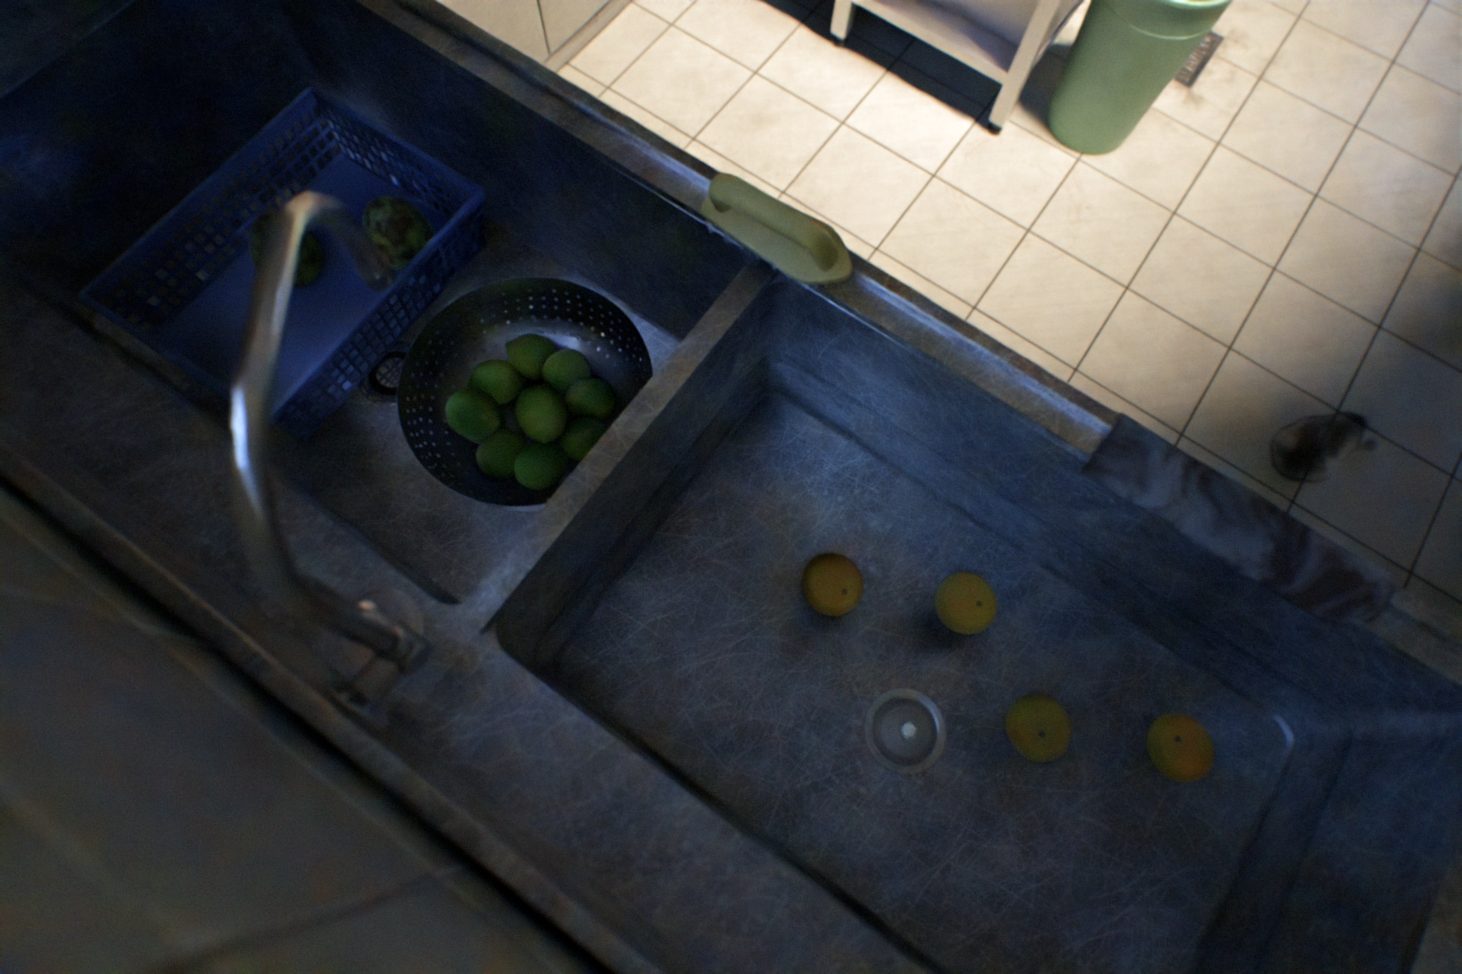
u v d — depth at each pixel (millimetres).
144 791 338
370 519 1048
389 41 983
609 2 1962
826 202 1904
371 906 389
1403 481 1728
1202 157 1992
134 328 1002
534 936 517
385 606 719
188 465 762
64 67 939
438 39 941
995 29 1860
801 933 654
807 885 666
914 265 1856
